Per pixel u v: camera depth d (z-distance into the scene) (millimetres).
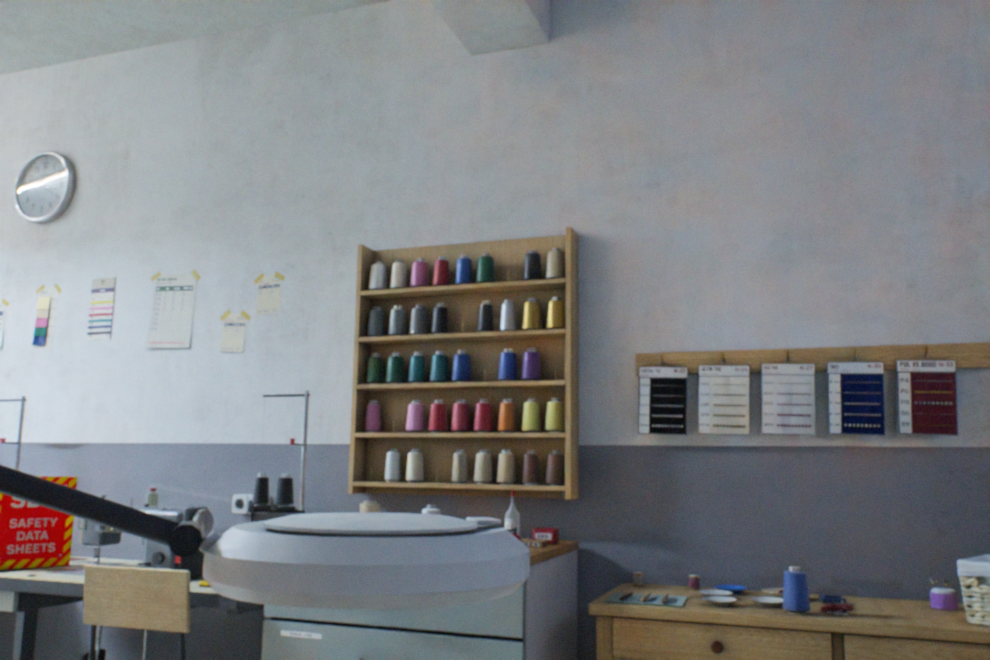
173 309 3381
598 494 2698
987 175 2454
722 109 2748
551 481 2668
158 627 2385
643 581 2611
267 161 3334
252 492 3132
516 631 2158
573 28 2971
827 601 2263
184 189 3455
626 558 2638
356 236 3145
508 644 2159
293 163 3291
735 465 2570
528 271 2801
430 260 3018
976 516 2336
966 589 2000
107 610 2441
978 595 1982
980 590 1979
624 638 2175
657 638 2148
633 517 2650
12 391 3608
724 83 2758
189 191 3445
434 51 3150
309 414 3099
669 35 2847
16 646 3019
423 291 2912
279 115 3348
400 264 2980
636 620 2172
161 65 3598
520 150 2970
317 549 426
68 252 3618
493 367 2876
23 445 3543
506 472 2728
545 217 2900
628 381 2719
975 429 2368
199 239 3391
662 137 2802
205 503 3195
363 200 3158
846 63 2636
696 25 2820
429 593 423
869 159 2571
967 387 2390
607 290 2788
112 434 3393
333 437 3052
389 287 3057
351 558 419
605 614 2195
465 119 3063
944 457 2384
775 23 2731
